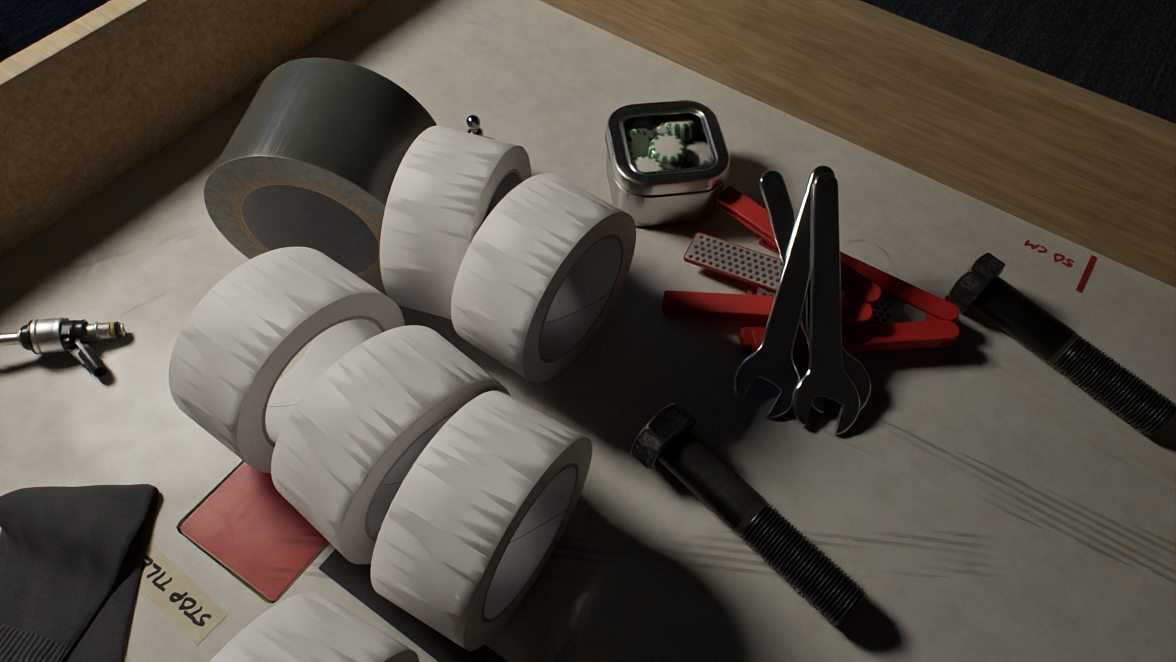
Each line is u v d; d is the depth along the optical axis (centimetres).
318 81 44.5
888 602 41.6
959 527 43.9
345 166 42.2
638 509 43.9
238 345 36.8
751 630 40.6
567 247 40.1
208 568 41.4
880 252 54.4
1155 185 49.5
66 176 52.5
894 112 56.2
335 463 34.4
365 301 40.3
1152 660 40.5
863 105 57.3
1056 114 49.9
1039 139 51.7
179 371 38.1
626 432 46.4
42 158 50.7
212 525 42.7
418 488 33.1
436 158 43.0
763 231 51.6
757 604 41.3
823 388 46.5
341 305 38.8
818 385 46.5
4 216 50.5
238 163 42.1
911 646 40.4
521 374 43.6
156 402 46.5
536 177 43.1
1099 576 42.7
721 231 54.9
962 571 42.6
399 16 66.5
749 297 49.5
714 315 49.8
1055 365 48.6
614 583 41.7
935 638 40.7
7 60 47.7
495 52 64.4
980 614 41.4
